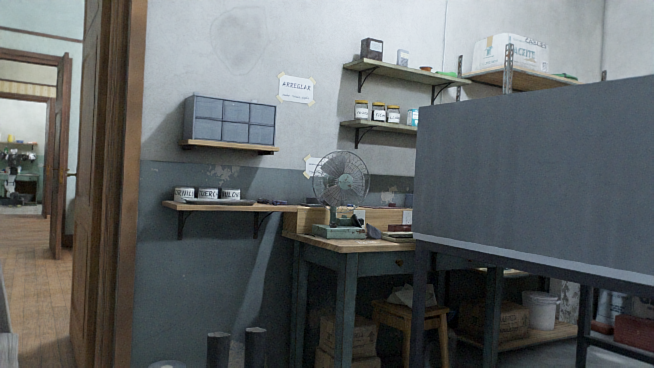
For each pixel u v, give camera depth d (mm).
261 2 2467
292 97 2575
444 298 3207
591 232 1519
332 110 2708
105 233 2193
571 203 1580
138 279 2214
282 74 2540
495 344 2672
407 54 2817
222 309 2425
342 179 2283
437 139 2113
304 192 2636
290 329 2573
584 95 1560
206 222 2365
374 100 2853
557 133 1632
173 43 2253
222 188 2318
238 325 2472
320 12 2644
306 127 2629
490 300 2676
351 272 2159
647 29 3727
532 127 1712
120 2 2180
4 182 11720
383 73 2810
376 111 2697
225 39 2379
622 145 1452
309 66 2623
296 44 2577
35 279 4470
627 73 3840
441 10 3093
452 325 3255
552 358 3113
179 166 2288
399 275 3002
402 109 2963
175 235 2291
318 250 2392
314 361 2713
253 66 2459
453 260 2483
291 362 2555
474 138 1937
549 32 3656
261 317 2536
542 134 1683
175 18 2253
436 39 3081
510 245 1779
